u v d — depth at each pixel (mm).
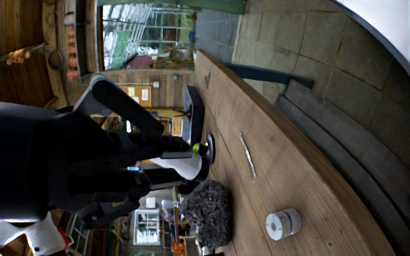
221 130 430
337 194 110
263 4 1397
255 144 259
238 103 325
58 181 75
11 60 770
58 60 1681
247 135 287
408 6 66
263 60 1536
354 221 84
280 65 1276
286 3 1061
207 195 333
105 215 111
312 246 118
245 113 295
